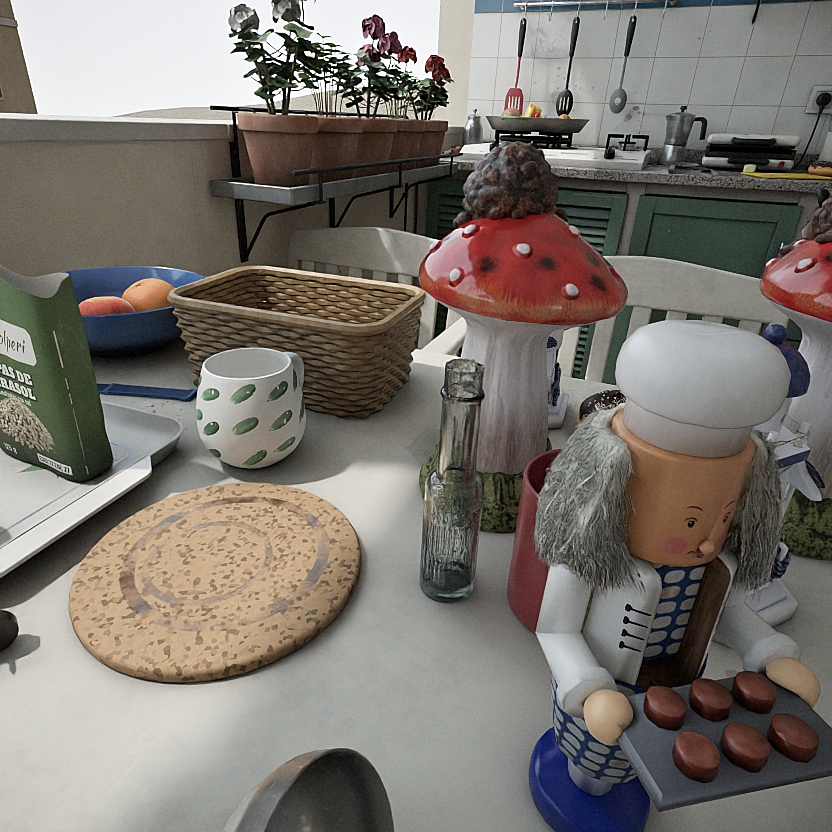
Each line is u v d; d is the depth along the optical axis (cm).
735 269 188.7
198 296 68.4
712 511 19.0
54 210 92.5
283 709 32.2
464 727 31.6
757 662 21.2
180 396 65.1
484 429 45.1
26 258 90.0
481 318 38.9
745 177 177.0
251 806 20.7
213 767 29.3
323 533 44.0
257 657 34.0
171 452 54.2
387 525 46.8
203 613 36.7
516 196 38.7
